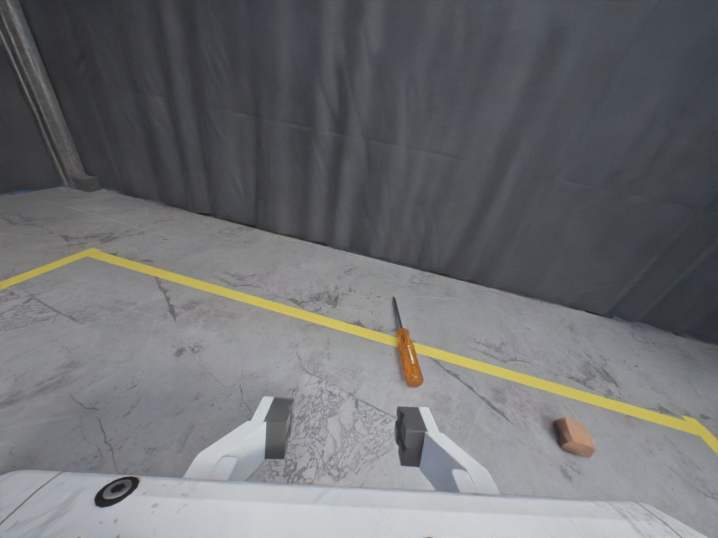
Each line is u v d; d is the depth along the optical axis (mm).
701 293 532
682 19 361
